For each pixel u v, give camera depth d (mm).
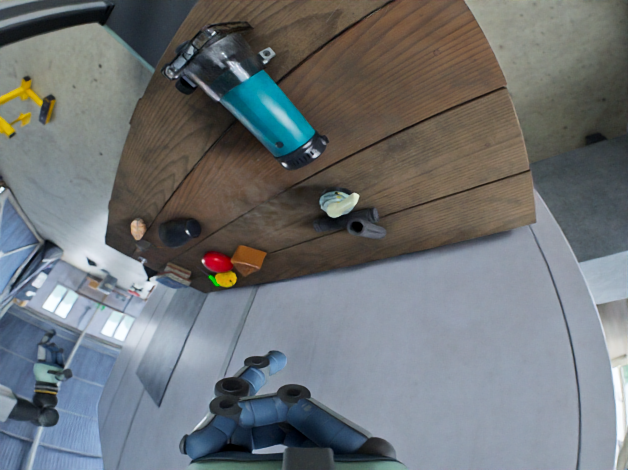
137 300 6954
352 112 266
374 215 396
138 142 357
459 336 384
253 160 367
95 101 841
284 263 689
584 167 431
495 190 316
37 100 766
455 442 260
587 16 224
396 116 258
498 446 215
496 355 317
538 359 265
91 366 4619
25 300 3811
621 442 705
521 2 297
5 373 2507
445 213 388
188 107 287
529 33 374
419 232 450
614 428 118
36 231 3391
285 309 788
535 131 660
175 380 977
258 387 126
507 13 348
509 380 277
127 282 5045
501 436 224
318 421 83
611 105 425
